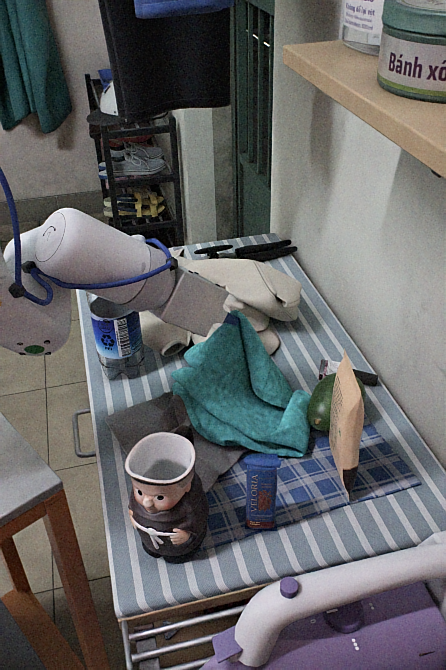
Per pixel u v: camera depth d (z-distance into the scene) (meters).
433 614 0.603
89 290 0.673
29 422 2.094
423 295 0.827
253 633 0.561
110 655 1.461
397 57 0.505
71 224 0.627
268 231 2.189
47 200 3.279
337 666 0.584
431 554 0.579
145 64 0.949
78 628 1.008
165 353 1.009
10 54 2.751
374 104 0.504
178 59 0.975
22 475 0.829
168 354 1.008
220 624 1.298
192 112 2.295
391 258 0.897
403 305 0.885
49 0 2.784
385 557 0.578
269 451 0.824
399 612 0.605
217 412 0.820
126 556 0.722
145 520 0.673
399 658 0.587
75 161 3.208
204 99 0.996
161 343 0.989
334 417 0.744
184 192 2.565
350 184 0.991
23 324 0.627
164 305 0.724
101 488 0.807
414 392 0.897
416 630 0.592
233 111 2.294
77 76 2.985
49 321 0.644
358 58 0.624
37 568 1.651
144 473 0.696
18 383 2.258
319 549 0.721
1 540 0.795
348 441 0.717
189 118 2.305
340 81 0.560
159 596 0.681
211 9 0.775
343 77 0.570
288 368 0.985
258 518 0.725
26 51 2.713
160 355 1.021
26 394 2.208
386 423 0.881
